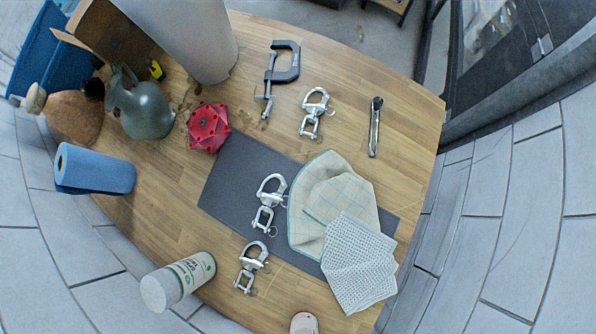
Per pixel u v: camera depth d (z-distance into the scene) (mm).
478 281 385
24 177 227
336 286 457
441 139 798
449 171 731
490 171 478
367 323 460
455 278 481
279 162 505
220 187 503
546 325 126
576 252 113
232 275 482
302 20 1544
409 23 1529
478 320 322
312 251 481
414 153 502
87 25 226
